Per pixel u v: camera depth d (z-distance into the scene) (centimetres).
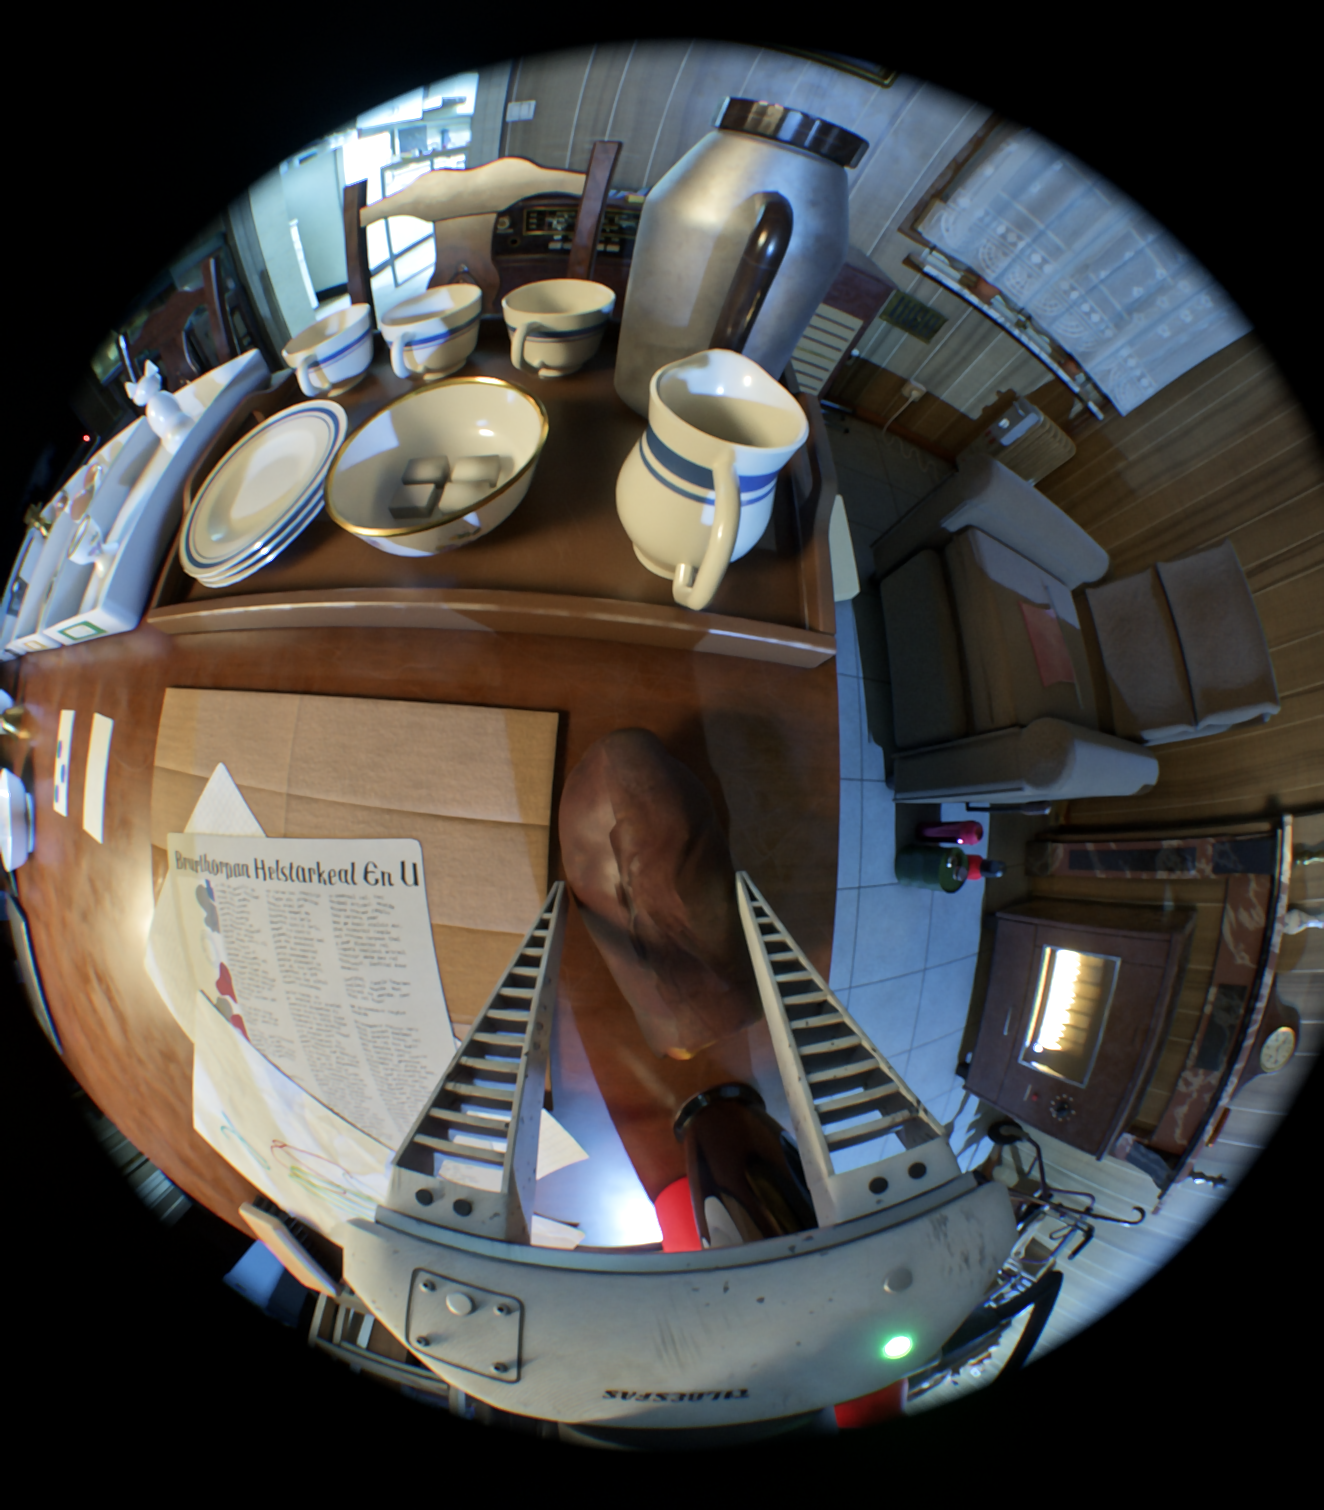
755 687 22.1
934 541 90.4
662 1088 17.6
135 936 9.2
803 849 21.3
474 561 19.0
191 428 11.1
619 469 21.8
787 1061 8.8
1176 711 59.8
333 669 17.1
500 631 19.3
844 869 105.8
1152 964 49.3
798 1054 8.5
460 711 18.1
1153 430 59.4
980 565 77.6
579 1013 17.5
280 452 14.6
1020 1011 87.2
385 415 14.5
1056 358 73.9
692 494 14.2
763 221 6.8
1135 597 70.1
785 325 14.8
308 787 15.6
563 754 19.4
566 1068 16.7
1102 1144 35.6
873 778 112.1
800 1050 8.6
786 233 7.1
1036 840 125.1
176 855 11.9
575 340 18.6
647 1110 17.1
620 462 21.9
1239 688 38.9
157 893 10.8
